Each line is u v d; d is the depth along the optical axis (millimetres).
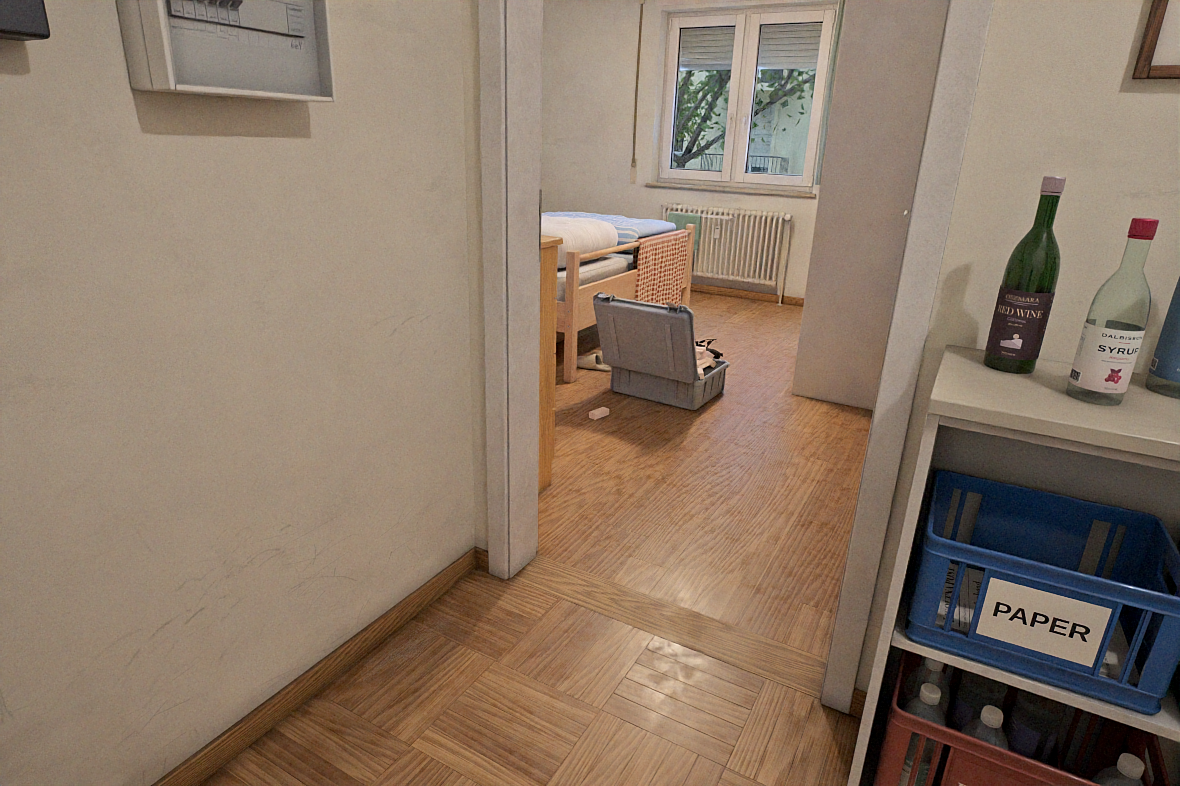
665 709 1599
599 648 1783
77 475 1077
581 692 1639
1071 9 1075
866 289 3343
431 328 1728
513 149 1666
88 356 1058
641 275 4211
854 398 3516
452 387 1846
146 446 1163
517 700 1609
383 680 1653
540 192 1819
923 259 1261
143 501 1176
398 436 1700
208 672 1355
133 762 1252
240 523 1353
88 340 1054
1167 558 1078
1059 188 1042
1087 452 931
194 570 1286
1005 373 1119
